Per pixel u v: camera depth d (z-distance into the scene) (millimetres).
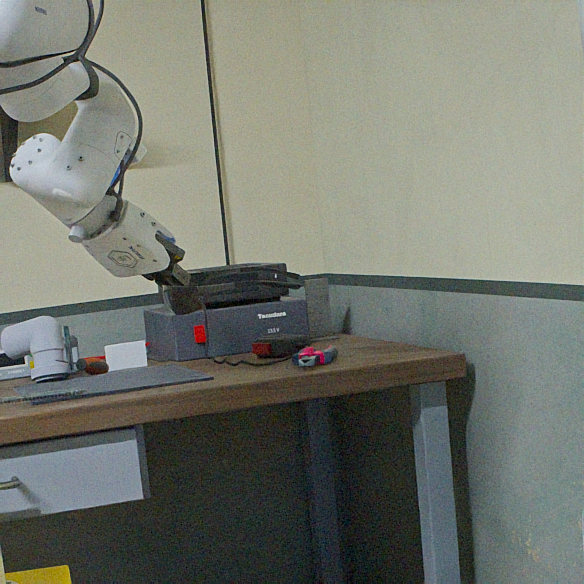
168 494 2332
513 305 1703
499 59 1620
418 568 2158
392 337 2112
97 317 2242
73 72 1414
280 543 2415
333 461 2425
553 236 1575
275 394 1736
